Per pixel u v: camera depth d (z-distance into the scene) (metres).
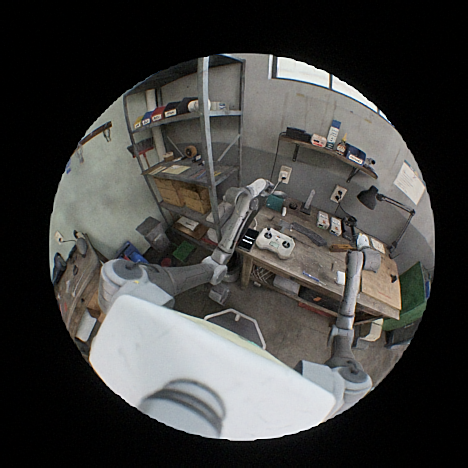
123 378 0.061
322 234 0.751
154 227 1.257
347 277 0.402
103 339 0.082
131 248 1.110
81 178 0.484
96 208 0.752
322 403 0.059
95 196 0.698
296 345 1.002
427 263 0.442
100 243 0.899
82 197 0.570
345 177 0.646
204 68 0.209
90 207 0.686
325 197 0.827
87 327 0.601
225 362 0.095
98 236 0.858
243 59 0.249
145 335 0.100
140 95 0.463
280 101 0.481
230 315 0.949
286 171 0.804
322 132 0.524
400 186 0.417
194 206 1.176
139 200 1.187
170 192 1.132
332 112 0.397
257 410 0.064
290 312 1.196
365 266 0.355
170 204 1.287
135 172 0.989
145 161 1.027
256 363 0.096
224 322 0.915
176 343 0.101
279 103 0.494
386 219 0.631
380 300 0.474
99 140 0.457
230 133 0.779
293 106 0.477
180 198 1.180
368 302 0.489
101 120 0.322
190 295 1.264
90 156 0.465
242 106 0.571
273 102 0.502
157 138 0.926
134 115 0.597
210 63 0.263
